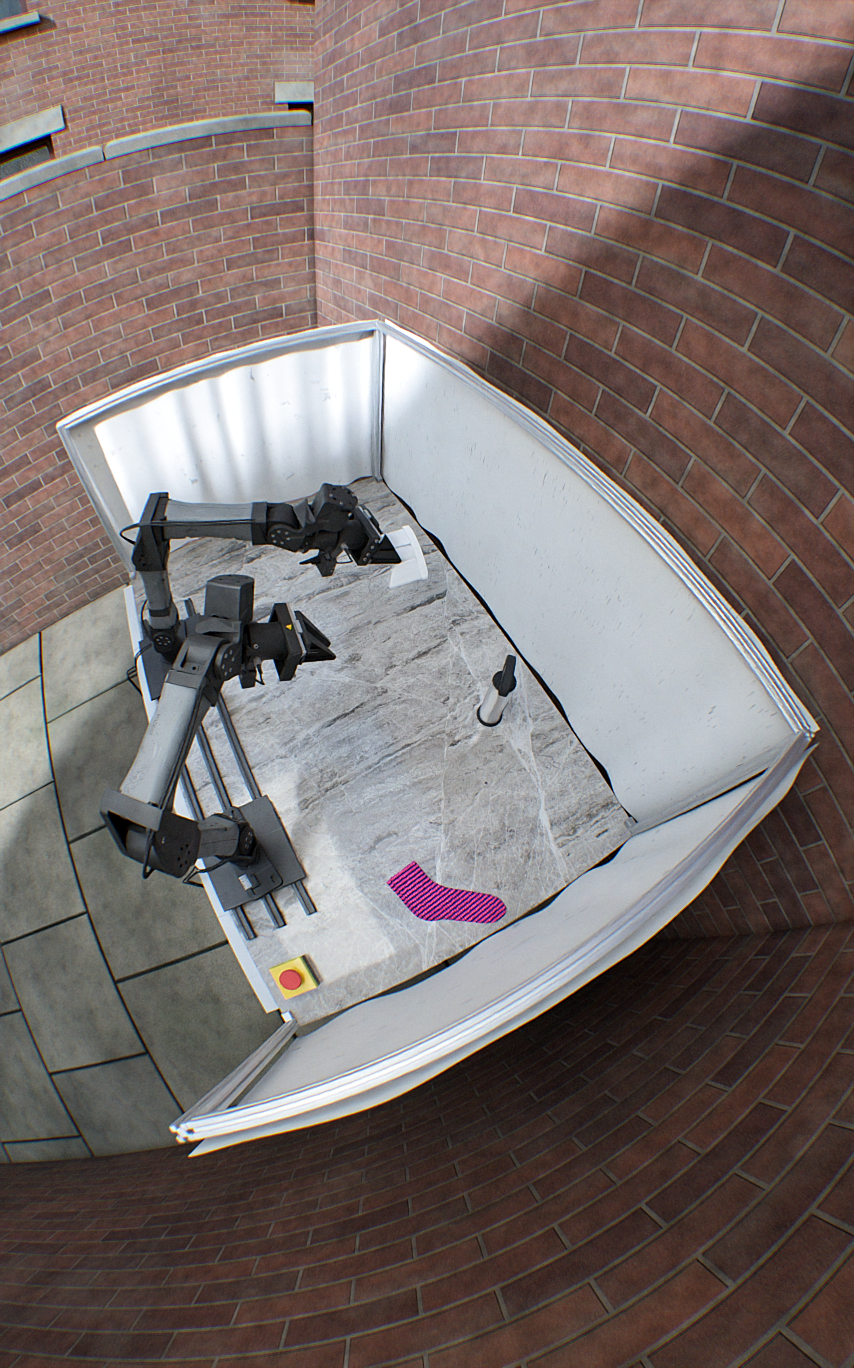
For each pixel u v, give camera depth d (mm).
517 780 988
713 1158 259
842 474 359
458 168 532
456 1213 373
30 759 1587
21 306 751
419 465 1193
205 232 933
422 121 477
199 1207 480
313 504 783
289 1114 251
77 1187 512
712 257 333
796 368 340
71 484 1469
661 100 185
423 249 791
